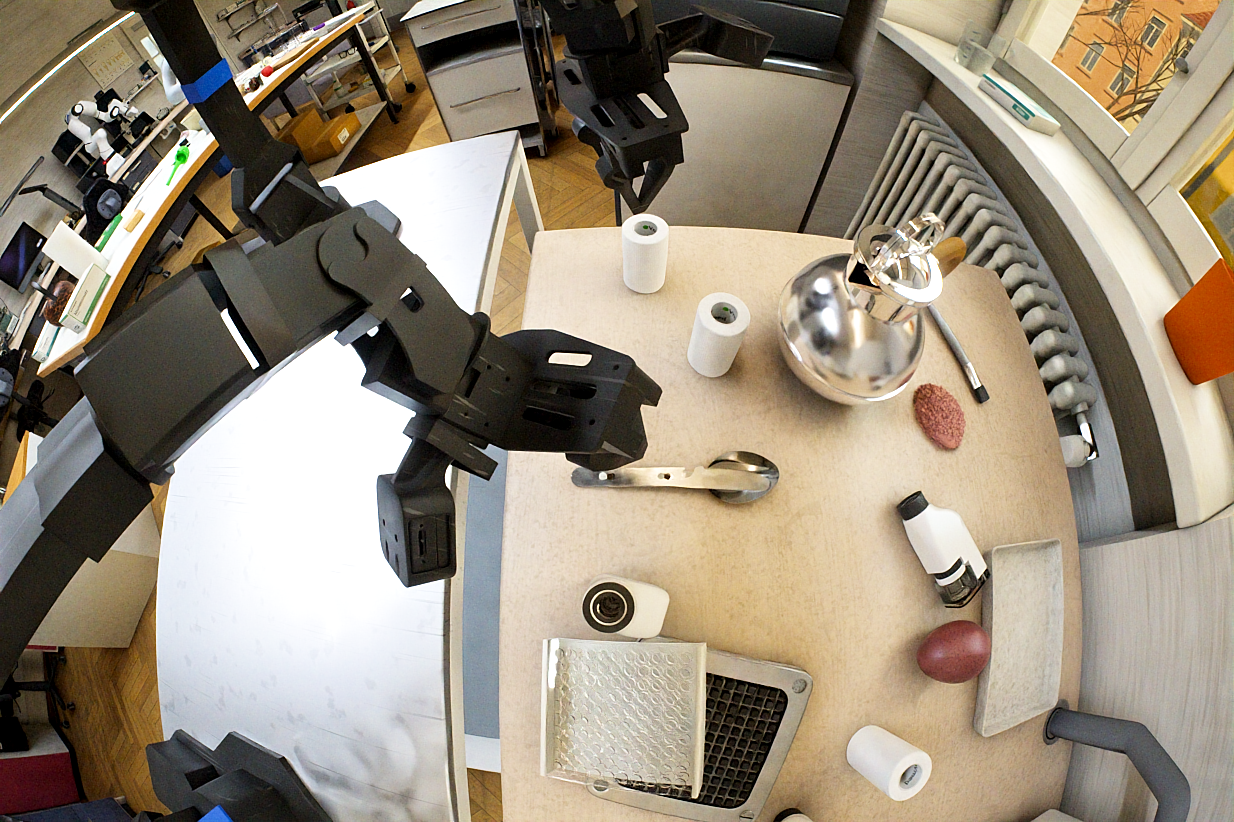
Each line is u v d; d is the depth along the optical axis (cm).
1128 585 19.5
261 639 28.5
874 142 79.0
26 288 88.5
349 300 12.2
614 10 12.6
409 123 201.7
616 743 25.7
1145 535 19.1
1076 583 26.1
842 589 30.5
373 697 26.8
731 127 84.0
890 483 33.0
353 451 34.1
